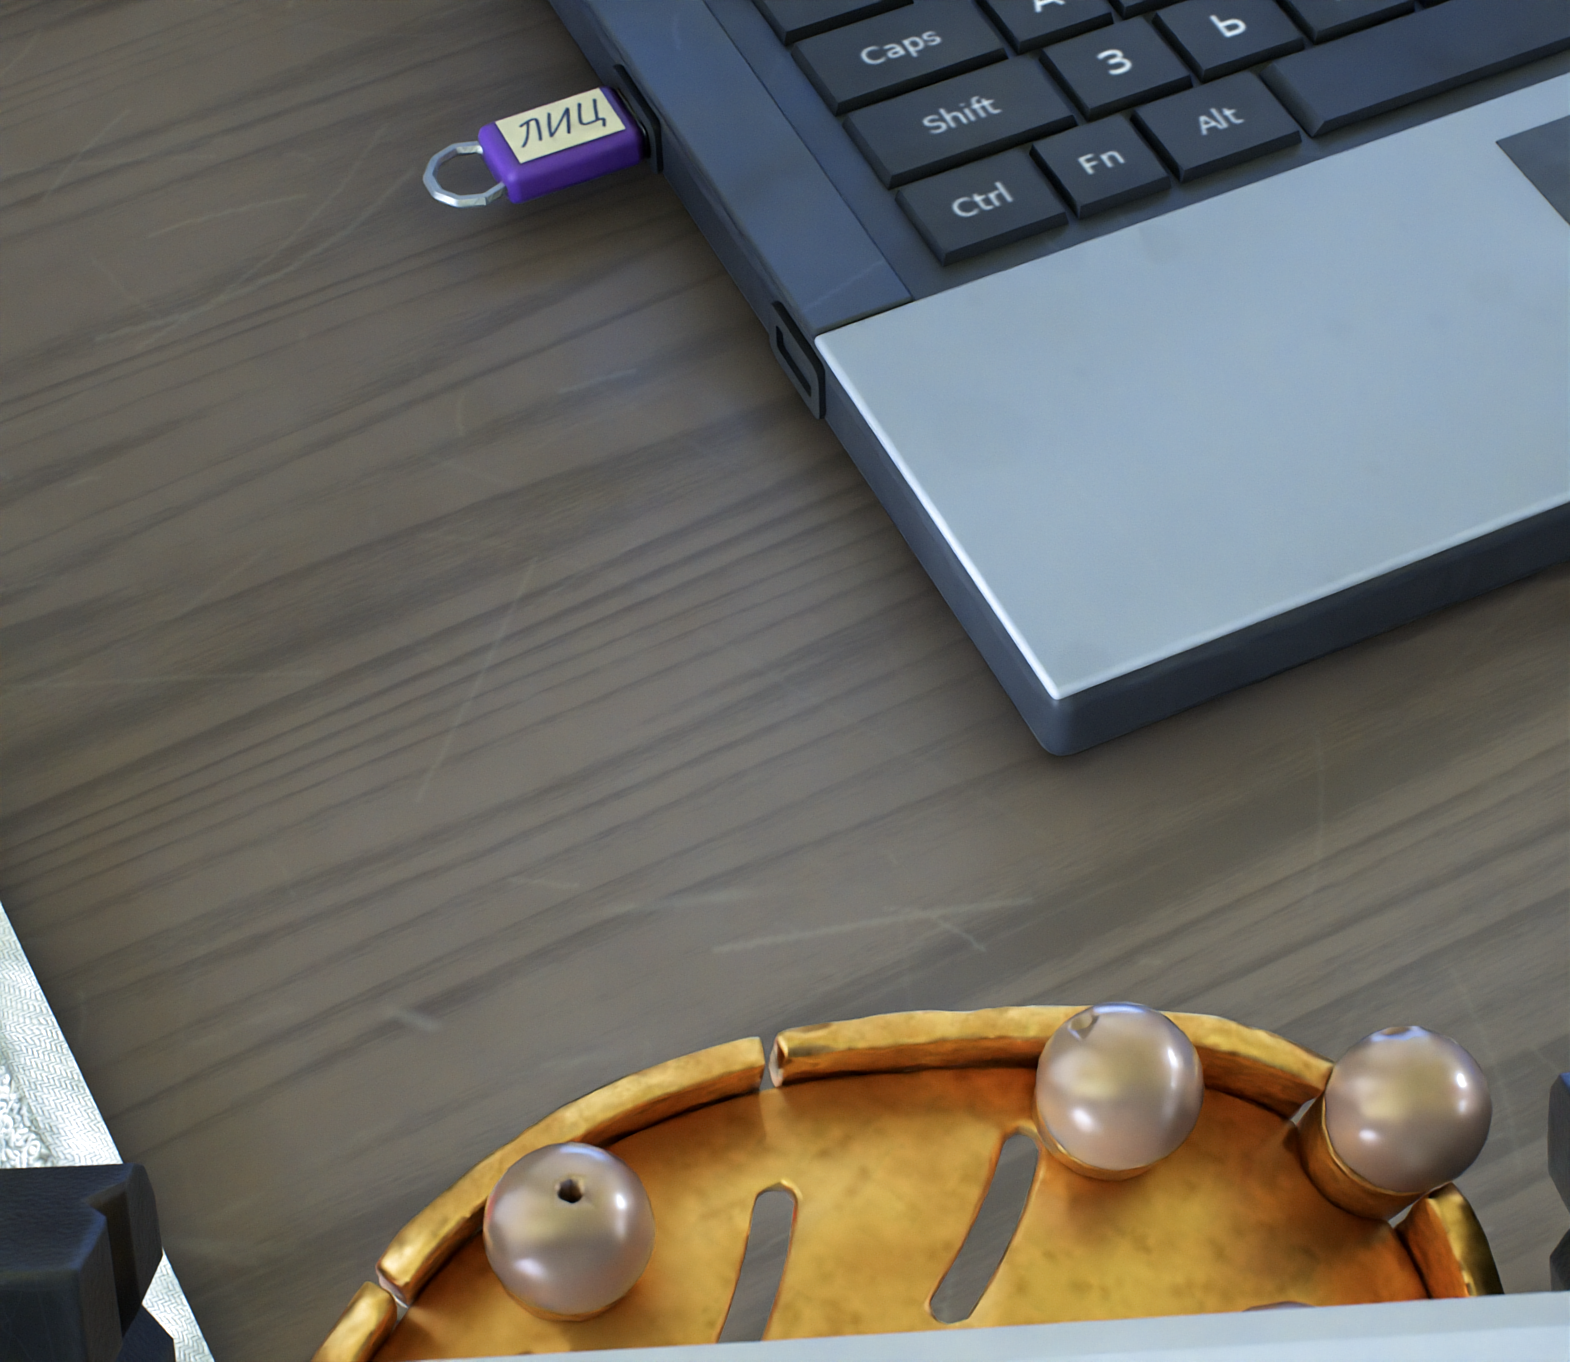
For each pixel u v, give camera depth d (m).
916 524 0.555
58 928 0.525
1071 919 0.522
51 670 0.557
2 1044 0.506
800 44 0.614
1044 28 0.615
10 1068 0.504
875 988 0.515
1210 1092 0.177
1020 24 0.616
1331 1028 0.509
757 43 0.618
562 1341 0.167
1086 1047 0.166
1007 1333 0.127
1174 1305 0.169
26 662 0.558
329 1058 0.510
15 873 0.532
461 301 0.606
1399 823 0.532
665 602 0.563
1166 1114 0.166
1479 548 0.545
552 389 0.593
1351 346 0.566
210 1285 0.487
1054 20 0.616
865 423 0.563
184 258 0.615
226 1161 0.499
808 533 0.571
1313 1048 0.507
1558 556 0.556
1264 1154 0.175
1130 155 0.594
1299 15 0.617
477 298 0.607
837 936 0.521
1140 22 0.616
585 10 0.629
